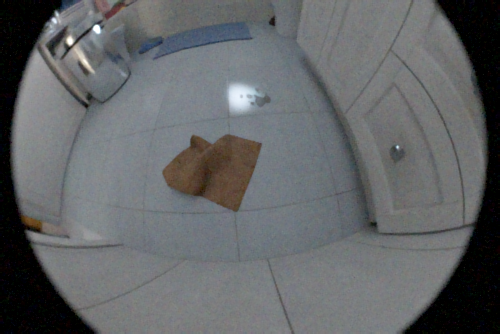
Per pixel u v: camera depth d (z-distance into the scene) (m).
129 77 0.726
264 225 0.362
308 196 0.391
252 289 0.168
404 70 0.135
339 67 0.359
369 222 0.334
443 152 0.076
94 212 0.342
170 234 0.345
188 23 0.956
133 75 0.729
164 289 0.136
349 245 0.256
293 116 0.512
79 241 0.134
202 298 0.134
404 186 0.176
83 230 0.288
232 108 0.532
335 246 0.286
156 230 0.347
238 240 0.345
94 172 0.423
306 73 0.632
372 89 0.248
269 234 0.350
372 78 0.237
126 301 0.062
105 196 0.380
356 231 0.329
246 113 0.520
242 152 0.449
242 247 0.336
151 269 0.201
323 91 0.576
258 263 0.292
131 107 0.577
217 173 0.418
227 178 0.416
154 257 0.283
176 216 0.370
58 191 0.308
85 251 0.125
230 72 0.634
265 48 0.746
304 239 0.338
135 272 0.161
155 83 0.643
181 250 0.326
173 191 0.403
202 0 0.759
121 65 0.612
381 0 0.086
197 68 0.668
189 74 0.647
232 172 0.423
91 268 0.083
